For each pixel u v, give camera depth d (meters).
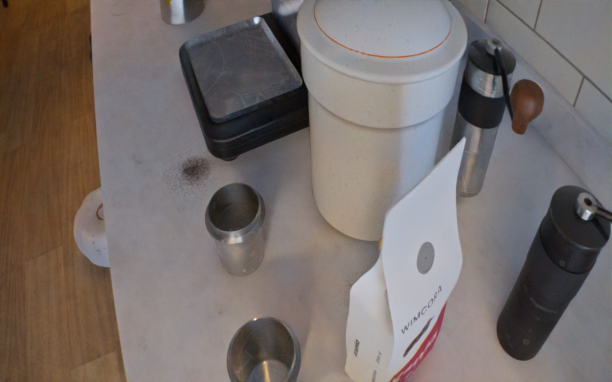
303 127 0.606
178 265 0.495
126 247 0.511
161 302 0.466
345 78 0.376
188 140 0.620
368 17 0.374
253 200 0.478
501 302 0.454
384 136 0.408
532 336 0.380
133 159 0.601
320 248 0.505
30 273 1.572
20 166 1.945
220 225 0.492
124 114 0.663
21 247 1.649
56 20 2.847
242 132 0.566
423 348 0.374
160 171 0.585
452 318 0.446
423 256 0.305
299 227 0.524
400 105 0.379
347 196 0.470
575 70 0.538
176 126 0.640
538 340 0.383
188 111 0.659
